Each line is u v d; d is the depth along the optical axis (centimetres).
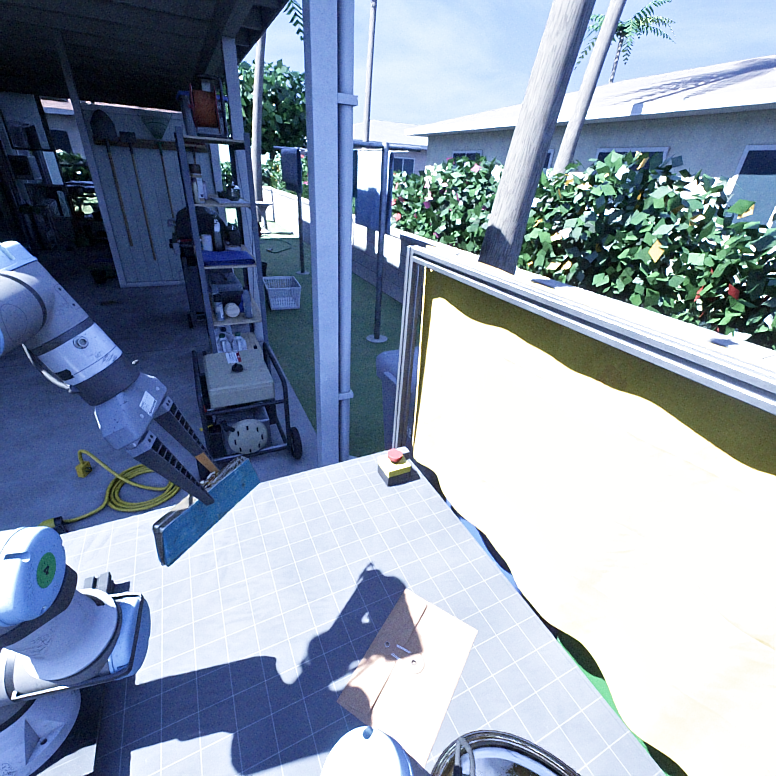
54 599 35.9
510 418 79.2
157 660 67.9
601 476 61.4
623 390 56.6
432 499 104.4
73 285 519.4
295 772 56.5
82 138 444.3
